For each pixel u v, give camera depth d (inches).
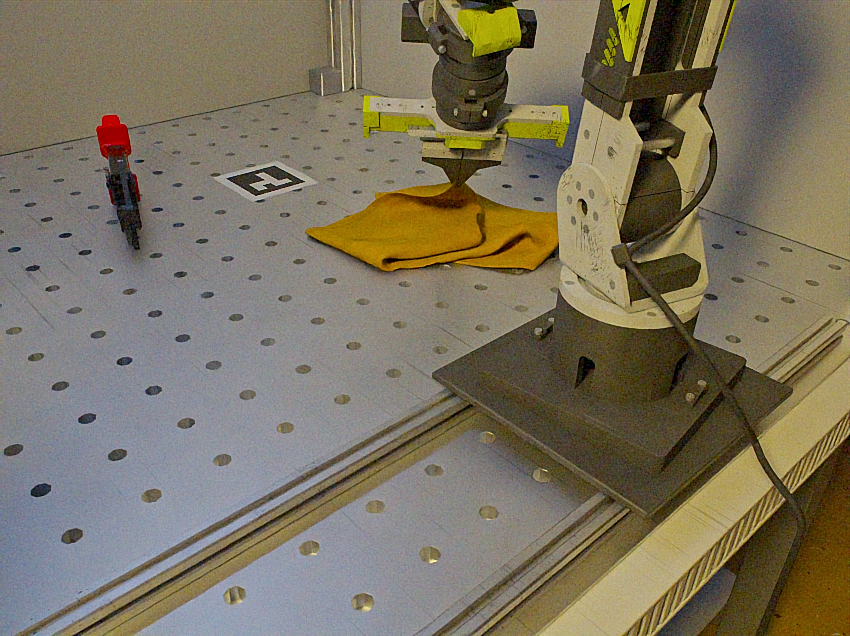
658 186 18.97
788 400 23.24
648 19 16.31
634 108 19.27
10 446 20.82
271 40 46.39
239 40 44.98
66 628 15.22
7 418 21.73
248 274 29.06
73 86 39.79
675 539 18.67
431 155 28.36
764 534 36.28
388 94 48.79
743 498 19.89
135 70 41.61
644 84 17.27
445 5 24.13
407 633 16.18
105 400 22.51
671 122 19.07
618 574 17.75
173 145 40.65
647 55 18.45
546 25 38.05
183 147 40.43
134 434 21.28
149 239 31.34
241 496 19.39
